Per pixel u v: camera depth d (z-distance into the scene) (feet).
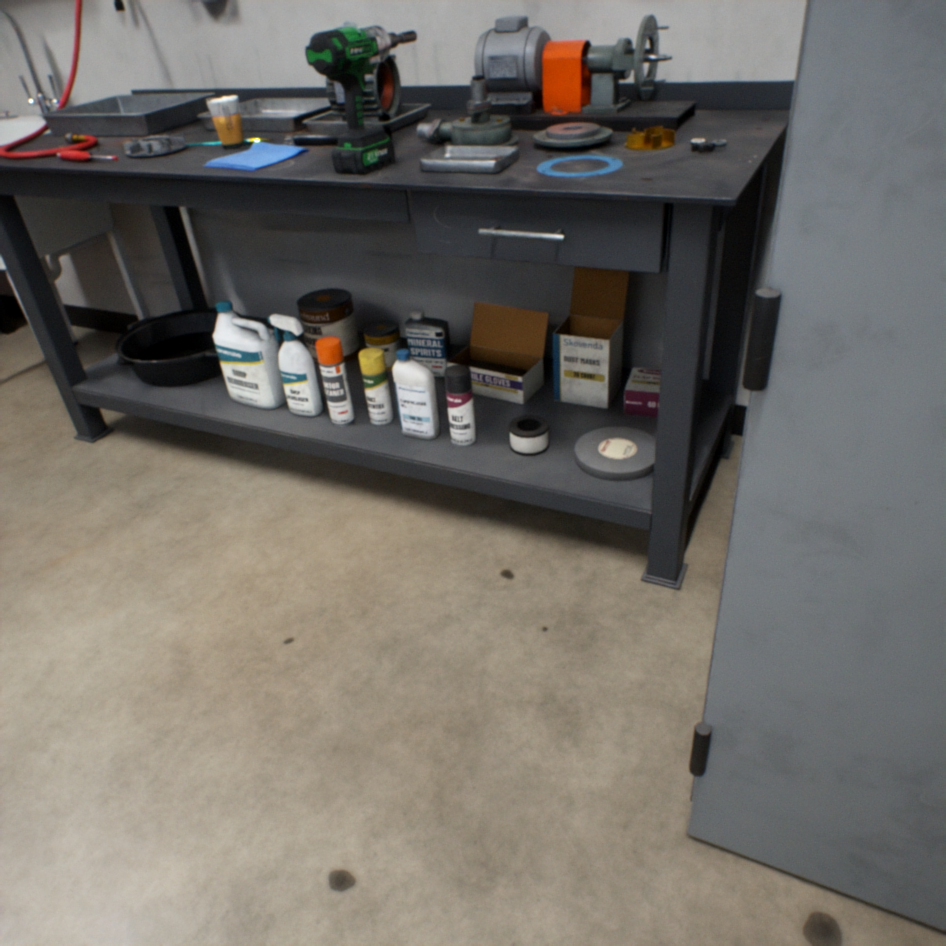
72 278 10.570
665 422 5.039
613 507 5.617
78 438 8.322
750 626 3.165
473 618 5.662
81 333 10.865
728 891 3.927
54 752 4.968
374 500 6.984
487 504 6.800
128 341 8.084
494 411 6.829
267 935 3.927
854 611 2.903
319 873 4.173
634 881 4.006
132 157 6.172
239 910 4.043
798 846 3.788
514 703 5.001
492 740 4.782
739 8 5.551
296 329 6.549
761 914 3.824
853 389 2.451
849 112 2.055
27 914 4.114
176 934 3.967
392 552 6.358
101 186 6.143
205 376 7.763
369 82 6.088
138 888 4.183
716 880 3.977
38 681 5.487
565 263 4.726
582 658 5.268
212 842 4.370
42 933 4.025
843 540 2.760
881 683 3.029
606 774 4.527
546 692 5.054
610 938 3.788
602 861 4.105
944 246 2.126
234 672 5.411
